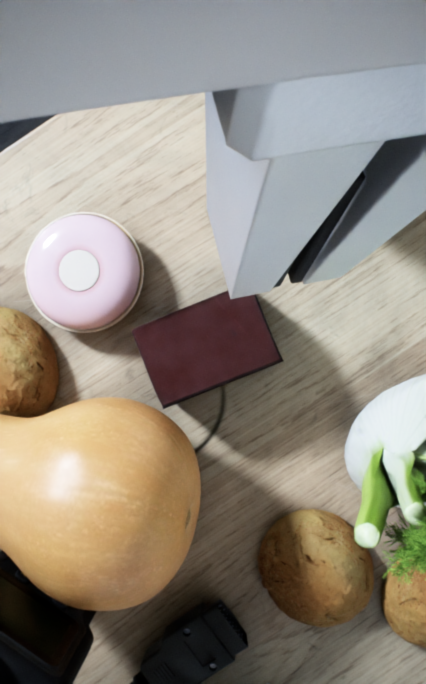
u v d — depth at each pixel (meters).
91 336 0.450
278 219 0.073
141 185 0.449
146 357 0.399
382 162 0.072
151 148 0.448
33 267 0.421
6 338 0.425
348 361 0.450
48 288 0.419
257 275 0.094
